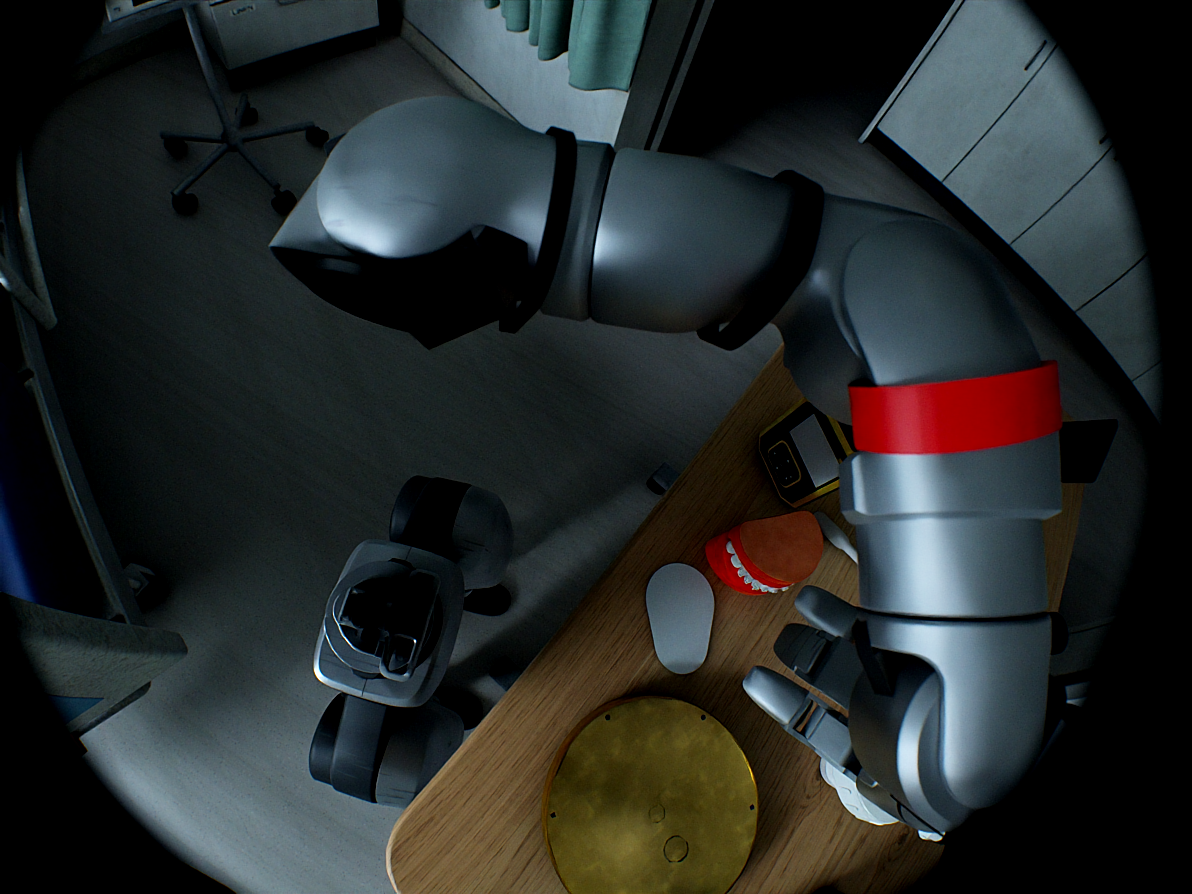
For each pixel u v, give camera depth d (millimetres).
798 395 519
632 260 175
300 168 1648
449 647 458
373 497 1228
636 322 196
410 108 184
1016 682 125
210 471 1183
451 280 188
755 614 413
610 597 400
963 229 2173
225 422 1241
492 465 1314
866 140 2319
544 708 358
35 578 463
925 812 127
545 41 1226
